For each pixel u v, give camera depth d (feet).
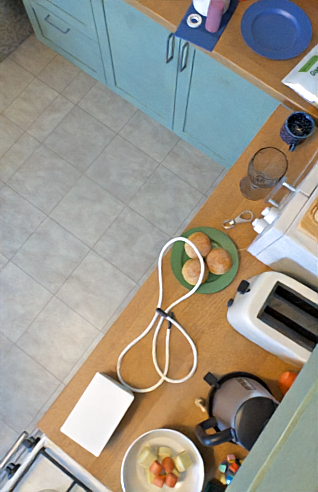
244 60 4.181
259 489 1.443
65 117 7.278
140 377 3.421
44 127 7.223
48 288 6.546
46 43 6.989
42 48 7.609
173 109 6.057
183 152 7.163
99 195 6.941
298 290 2.998
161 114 6.505
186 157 7.142
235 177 3.871
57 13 5.880
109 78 6.561
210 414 3.304
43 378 6.216
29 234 6.752
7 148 7.112
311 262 2.908
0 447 5.972
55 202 6.895
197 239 3.542
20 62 7.528
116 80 6.520
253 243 3.407
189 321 3.541
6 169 7.019
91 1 5.081
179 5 4.326
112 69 6.239
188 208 6.918
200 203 6.944
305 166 3.829
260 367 3.460
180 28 4.246
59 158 7.088
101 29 5.479
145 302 3.573
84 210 6.872
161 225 6.837
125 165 7.082
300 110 4.111
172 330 3.519
